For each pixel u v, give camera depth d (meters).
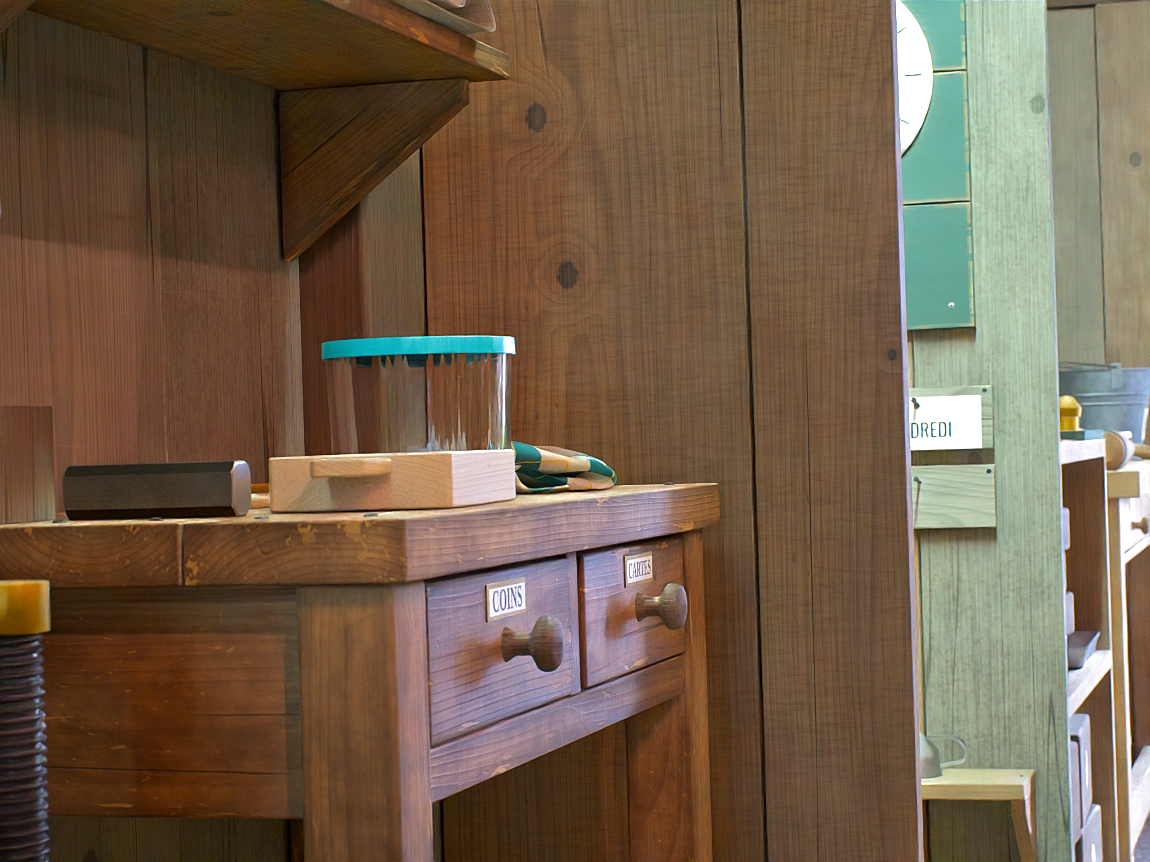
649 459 2.182
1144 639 5.925
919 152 3.431
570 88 2.200
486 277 2.222
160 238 1.872
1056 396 3.399
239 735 1.367
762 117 2.152
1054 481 3.400
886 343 2.124
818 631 2.141
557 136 2.203
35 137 1.690
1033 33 3.405
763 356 2.153
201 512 1.428
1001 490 3.420
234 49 1.865
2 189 1.645
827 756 2.140
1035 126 3.405
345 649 1.339
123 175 1.814
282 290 2.091
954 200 3.418
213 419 1.951
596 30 2.193
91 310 1.760
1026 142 3.408
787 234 2.147
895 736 2.124
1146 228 6.168
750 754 2.159
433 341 1.635
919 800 2.133
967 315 3.414
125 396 1.806
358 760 1.338
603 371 2.193
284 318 2.093
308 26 1.774
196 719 1.374
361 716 1.337
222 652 1.370
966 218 3.413
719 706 2.167
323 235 2.123
